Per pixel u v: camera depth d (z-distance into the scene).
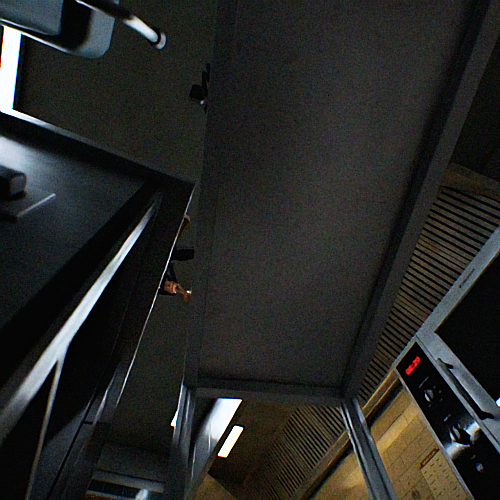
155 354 3.181
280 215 0.714
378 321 0.793
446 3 0.563
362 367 0.853
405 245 0.710
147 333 3.074
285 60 0.592
